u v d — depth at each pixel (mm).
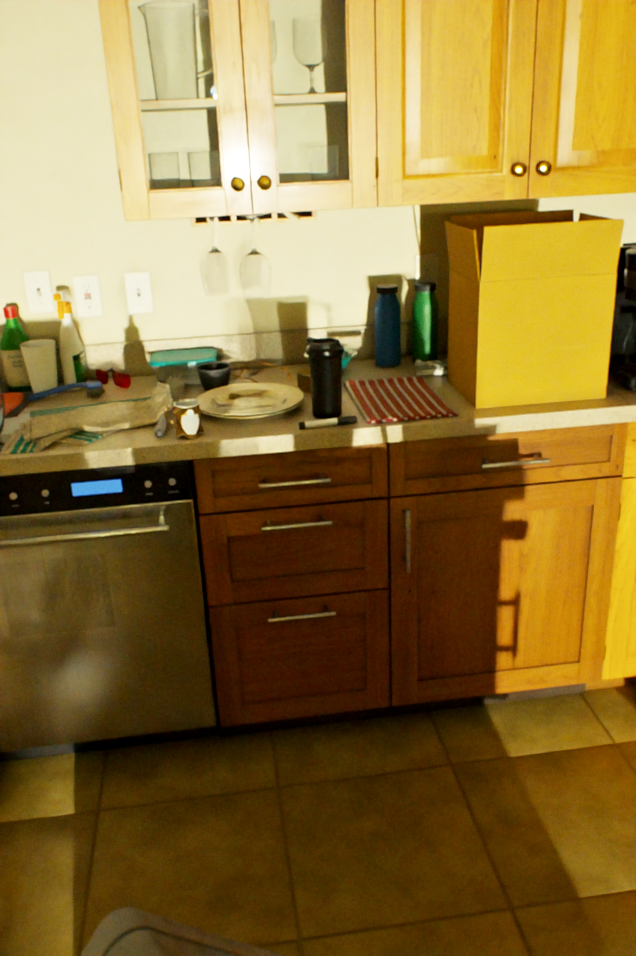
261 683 2228
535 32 1994
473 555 2170
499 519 2141
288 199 2051
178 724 2224
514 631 2275
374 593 2163
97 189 2286
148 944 811
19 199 2269
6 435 2020
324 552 2109
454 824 2048
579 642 2318
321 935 1783
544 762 2233
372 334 2517
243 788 2190
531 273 1953
